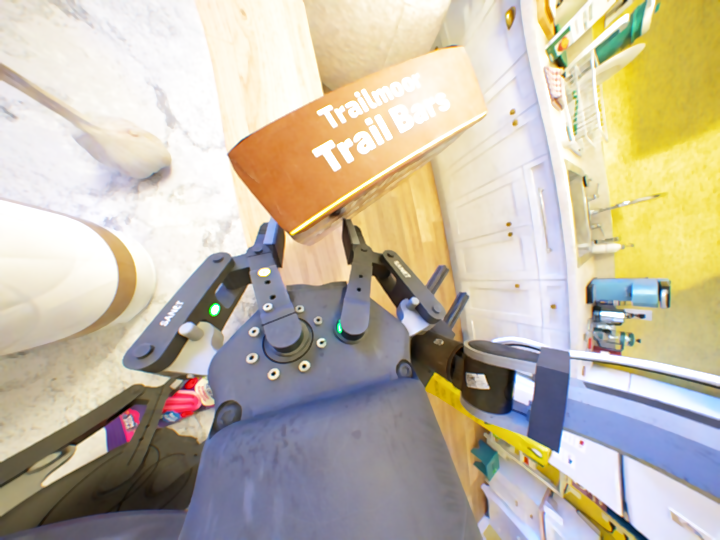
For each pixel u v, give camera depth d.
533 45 0.666
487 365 0.168
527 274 1.012
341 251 0.263
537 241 0.923
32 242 0.083
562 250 0.826
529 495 1.448
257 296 0.063
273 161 0.060
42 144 0.129
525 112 0.797
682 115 0.668
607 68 0.680
